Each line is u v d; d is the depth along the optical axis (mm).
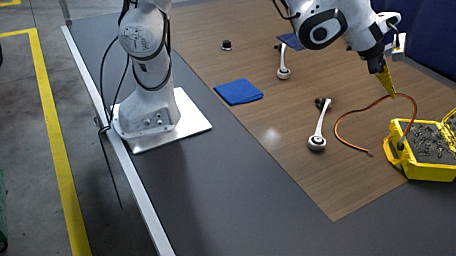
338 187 916
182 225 817
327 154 1013
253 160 989
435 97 1258
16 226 1656
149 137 1041
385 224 832
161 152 1007
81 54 1453
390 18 777
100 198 1798
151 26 811
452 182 941
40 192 1819
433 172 916
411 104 1220
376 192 906
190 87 1280
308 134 1081
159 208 853
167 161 979
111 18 1750
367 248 781
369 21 759
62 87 2588
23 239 1603
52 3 3897
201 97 1231
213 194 890
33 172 1927
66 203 1768
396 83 1326
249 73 1364
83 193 1821
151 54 856
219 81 1314
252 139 1060
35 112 2347
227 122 1123
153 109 1016
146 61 896
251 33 1650
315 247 781
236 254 763
